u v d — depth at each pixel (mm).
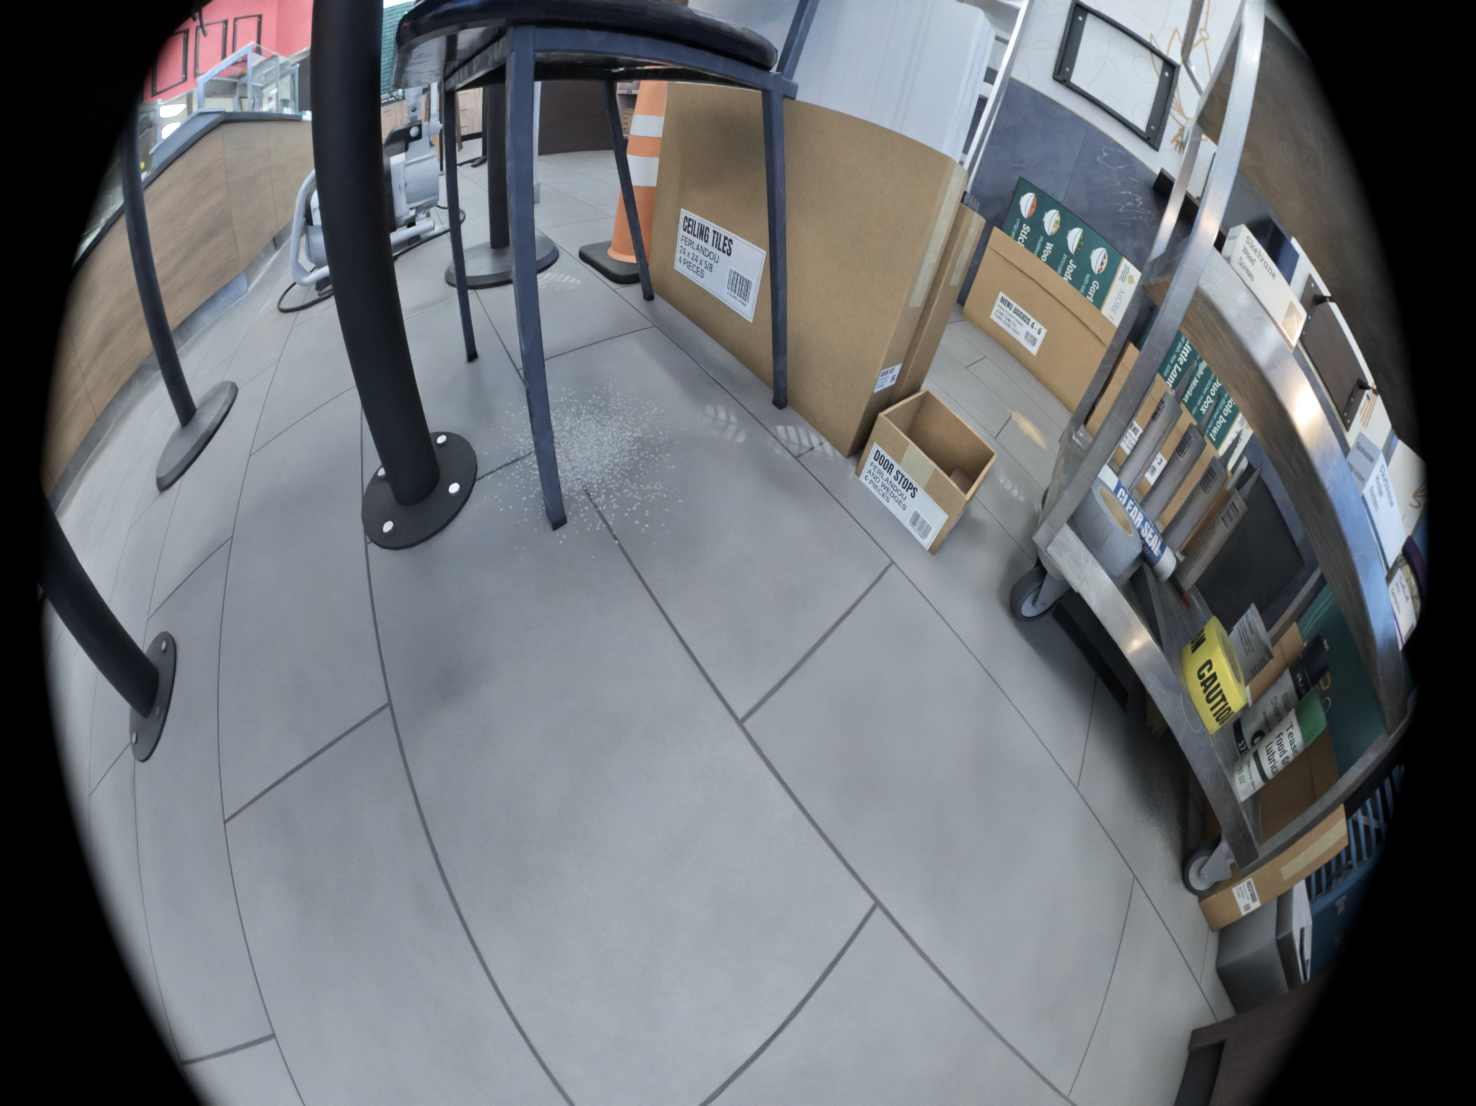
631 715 359
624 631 405
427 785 267
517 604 392
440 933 203
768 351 698
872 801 353
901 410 617
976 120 1213
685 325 812
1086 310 1107
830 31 363
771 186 406
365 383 298
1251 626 294
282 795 190
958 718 421
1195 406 815
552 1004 202
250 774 176
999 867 320
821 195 499
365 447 455
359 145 164
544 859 269
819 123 446
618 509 494
